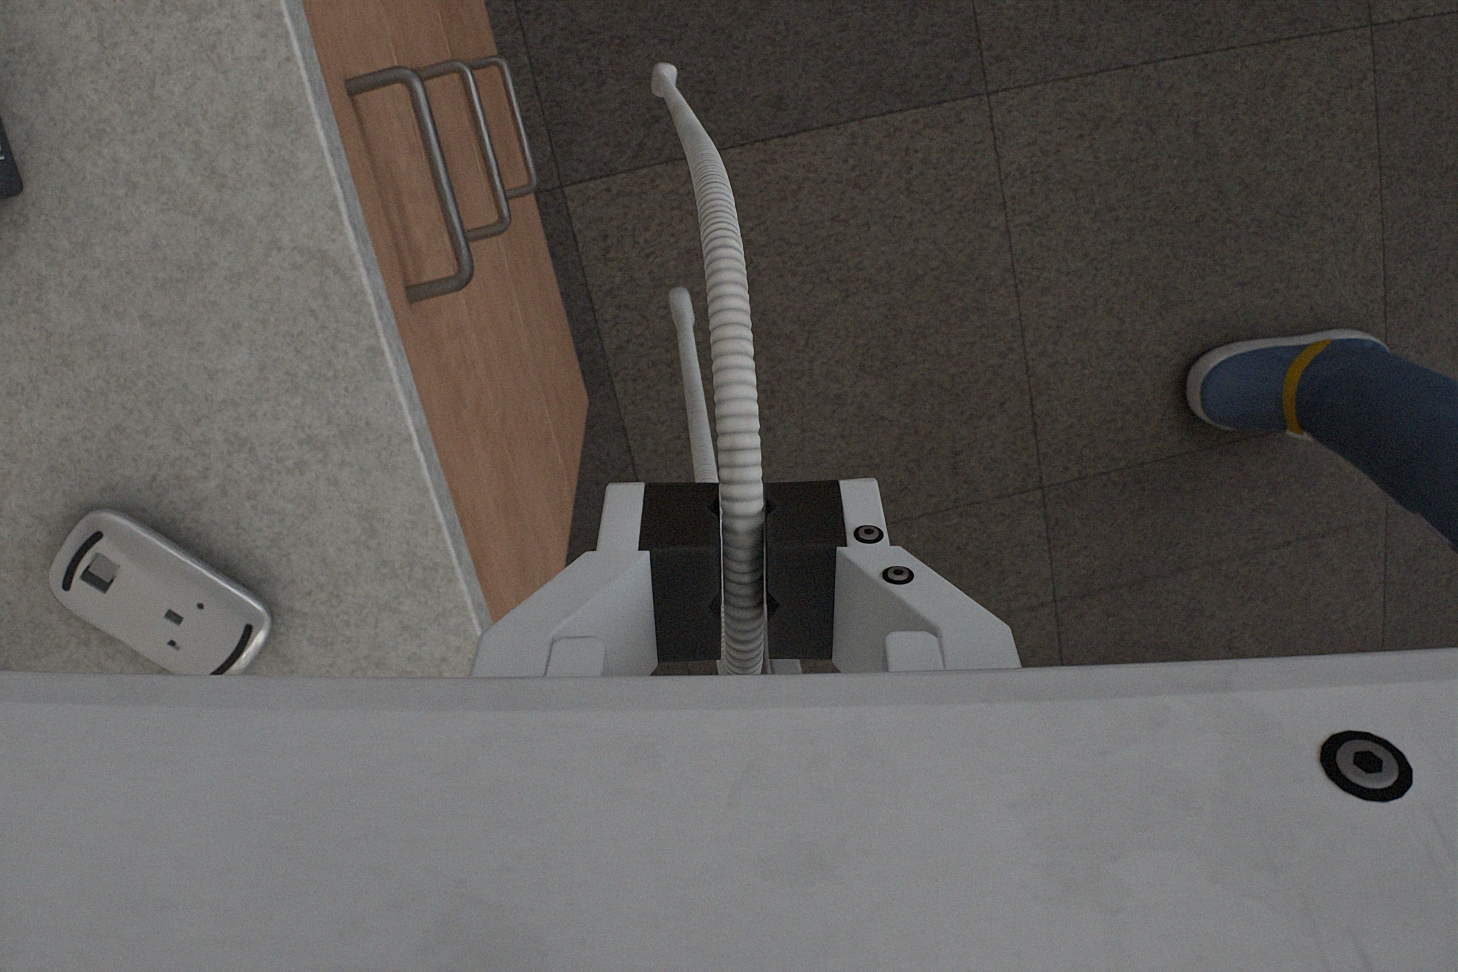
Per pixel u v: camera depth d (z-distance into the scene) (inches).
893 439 57.05
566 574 5.26
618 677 4.25
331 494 22.04
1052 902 3.33
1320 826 3.50
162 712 4.03
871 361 55.55
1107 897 3.33
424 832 3.59
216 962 3.17
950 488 58.20
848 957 3.20
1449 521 40.17
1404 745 3.76
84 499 21.69
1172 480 58.95
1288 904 3.26
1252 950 3.14
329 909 3.34
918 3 49.76
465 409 26.79
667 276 53.40
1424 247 55.34
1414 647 64.09
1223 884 3.34
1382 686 4.00
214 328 20.71
